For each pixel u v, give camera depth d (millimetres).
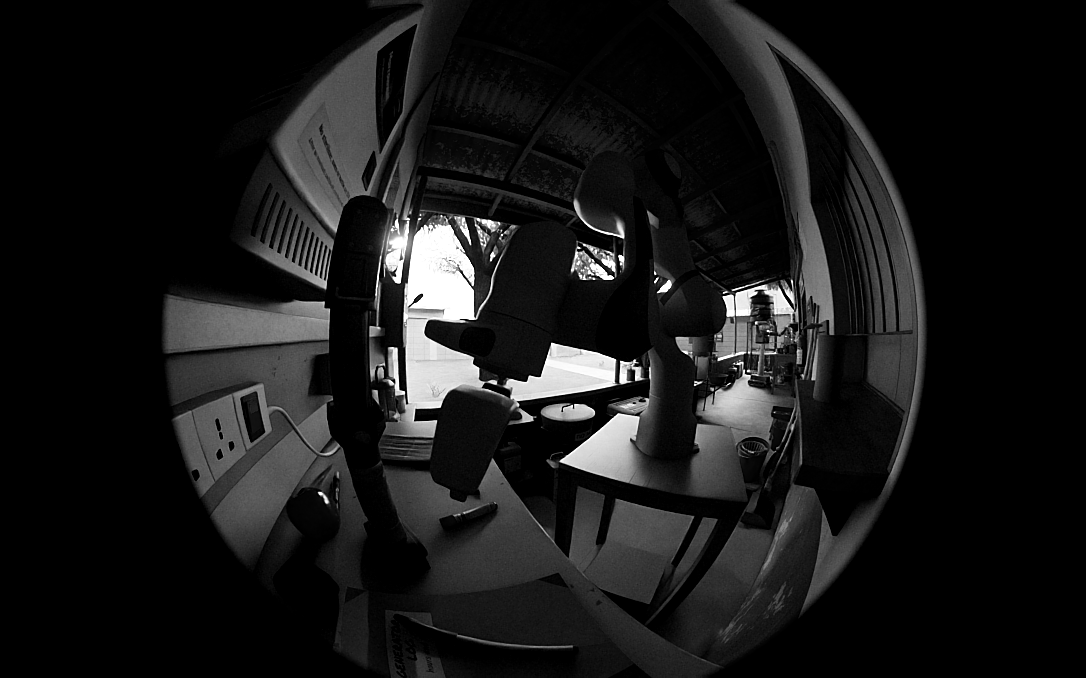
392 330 927
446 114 989
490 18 318
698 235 2506
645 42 436
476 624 65
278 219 73
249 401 75
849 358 316
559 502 433
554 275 219
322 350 315
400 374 1295
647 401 2006
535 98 972
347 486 204
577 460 443
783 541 253
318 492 116
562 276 227
